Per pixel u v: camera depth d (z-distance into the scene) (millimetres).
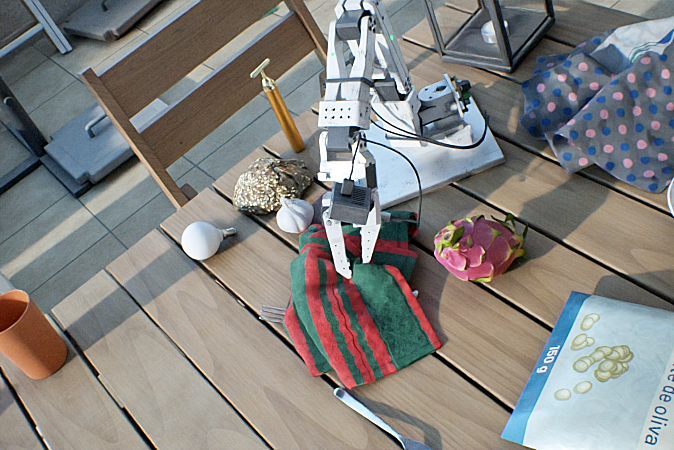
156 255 1269
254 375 1043
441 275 1051
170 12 3582
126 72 1513
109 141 2902
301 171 1256
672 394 788
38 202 2911
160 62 1540
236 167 1352
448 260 965
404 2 2993
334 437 941
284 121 1283
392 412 938
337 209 937
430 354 975
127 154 2841
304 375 1016
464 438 886
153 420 1048
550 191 1085
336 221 1020
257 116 2812
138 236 2584
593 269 978
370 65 1017
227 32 1593
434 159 1187
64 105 3334
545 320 953
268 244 1200
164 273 1234
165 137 1563
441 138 1192
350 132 1006
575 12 1330
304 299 1035
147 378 1101
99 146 2902
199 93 1583
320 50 1686
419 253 1089
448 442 889
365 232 1034
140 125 2904
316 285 1045
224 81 1603
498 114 1224
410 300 1019
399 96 1115
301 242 1142
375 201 1019
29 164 3061
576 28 1301
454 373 946
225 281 1178
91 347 1178
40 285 2584
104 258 2567
